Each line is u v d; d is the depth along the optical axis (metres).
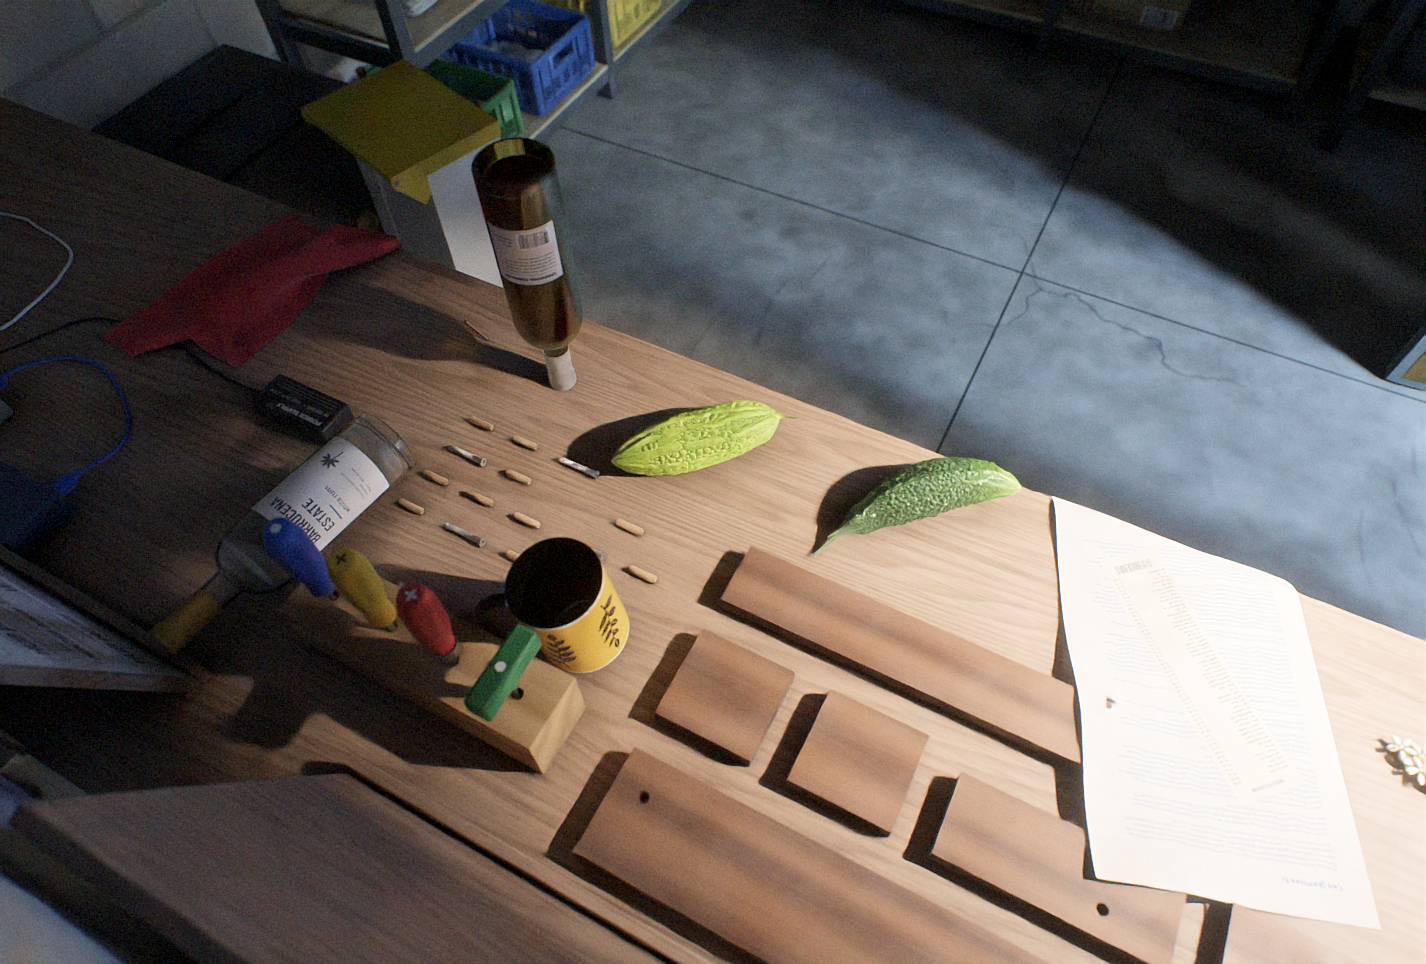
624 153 2.707
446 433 1.008
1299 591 1.842
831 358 2.223
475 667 0.773
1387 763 0.786
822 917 0.705
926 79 2.916
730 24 3.123
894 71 2.944
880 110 2.820
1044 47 2.953
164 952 0.520
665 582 0.897
